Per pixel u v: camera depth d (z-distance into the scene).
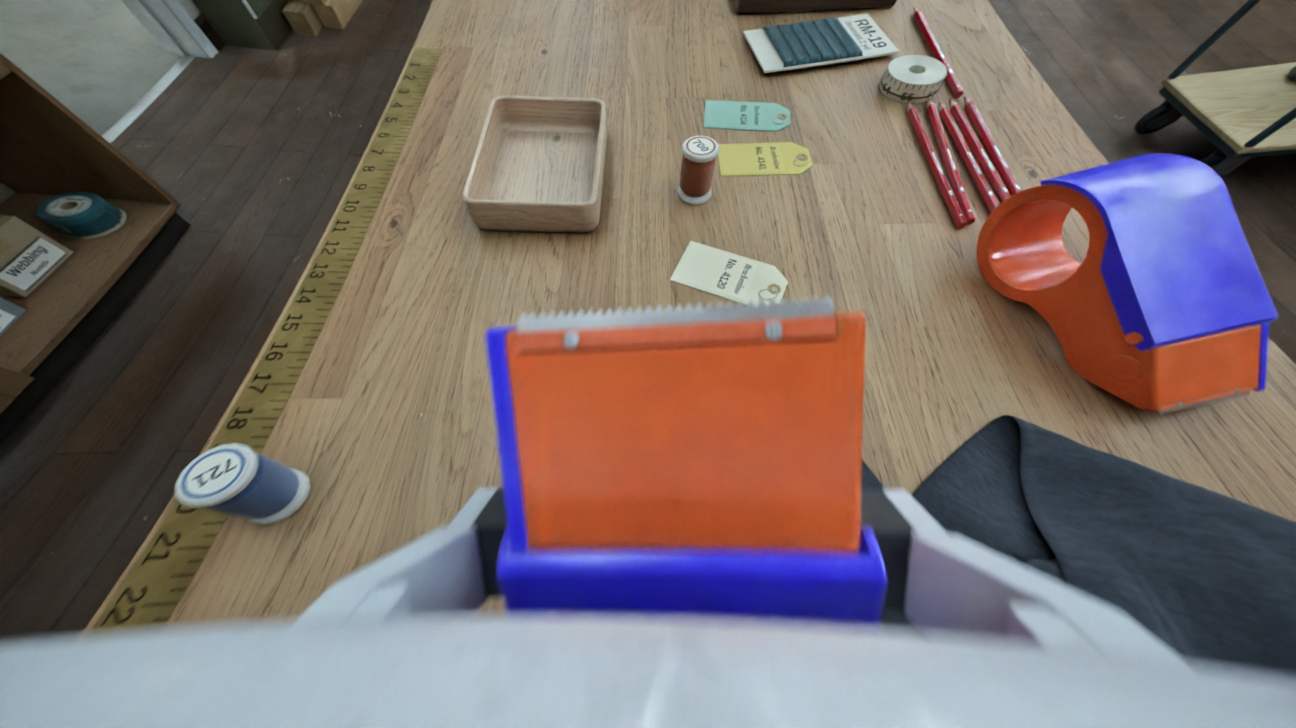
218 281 1.542
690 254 0.379
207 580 0.257
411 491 0.279
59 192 1.571
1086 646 0.064
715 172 0.435
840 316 0.069
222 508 0.242
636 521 0.078
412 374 0.321
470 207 0.373
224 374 1.364
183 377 1.360
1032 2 2.435
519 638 0.057
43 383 1.328
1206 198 0.293
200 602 0.252
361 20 2.420
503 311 0.350
